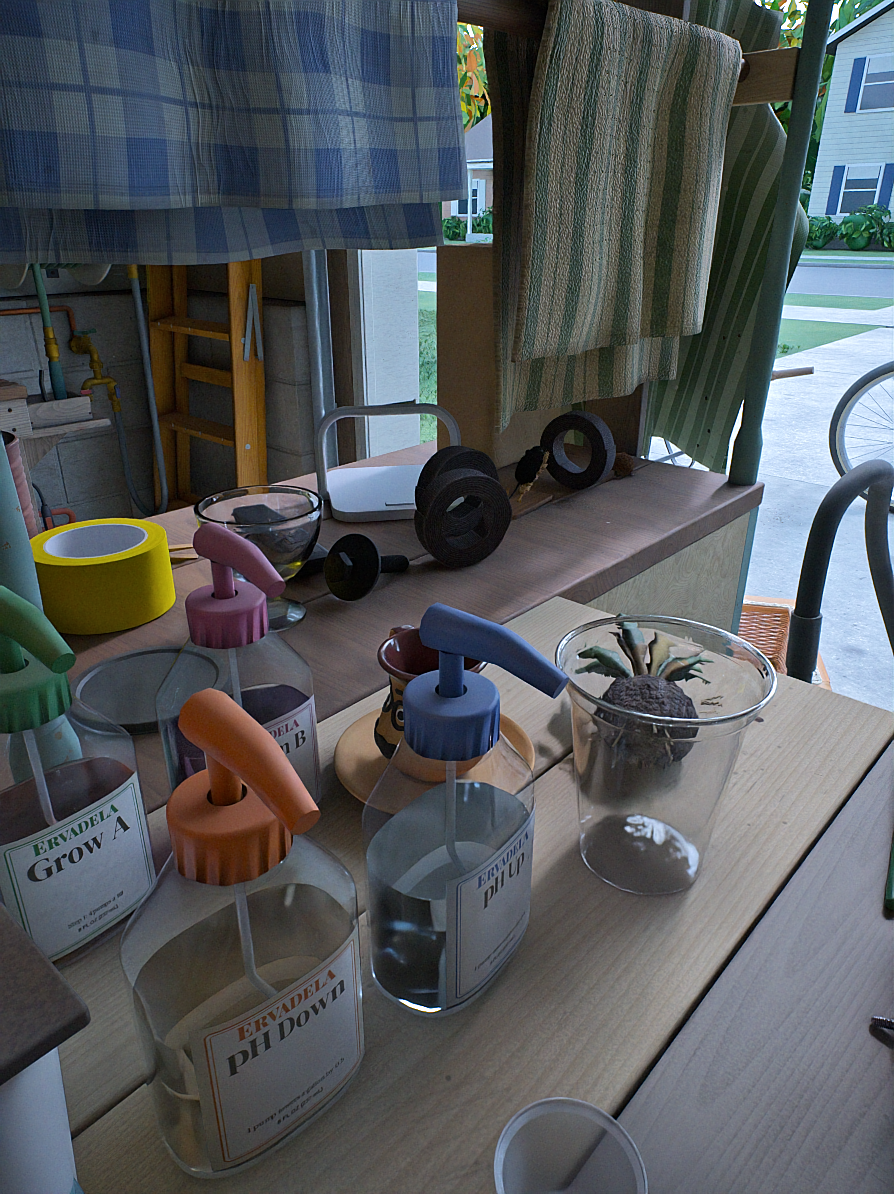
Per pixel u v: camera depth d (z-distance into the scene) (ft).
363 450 7.644
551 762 1.585
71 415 7.225
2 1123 0.623
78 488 8.688
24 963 0.675
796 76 2.858
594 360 2.938
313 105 1.608
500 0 2.005
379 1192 0.894
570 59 2.124
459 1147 0.936
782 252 3.042
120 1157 0.928
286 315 7.482
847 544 10.562
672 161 2.699
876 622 8.567
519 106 2.282
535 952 1.177
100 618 2.180
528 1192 0.894
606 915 1.238
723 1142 0.942
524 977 1.139
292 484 3.411
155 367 8.465
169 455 8.899
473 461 2.787
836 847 1.372
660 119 2.635
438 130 1.906
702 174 2.744
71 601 2.152
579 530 2.918
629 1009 1.094
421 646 1.520
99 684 1.924
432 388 19.324
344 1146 0.937
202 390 8.772
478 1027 1.070
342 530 2.919
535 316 2.336
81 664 2.056
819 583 3.543
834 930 1.215
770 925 1.223
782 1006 1.100
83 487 8.724
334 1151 0.932
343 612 2.321
